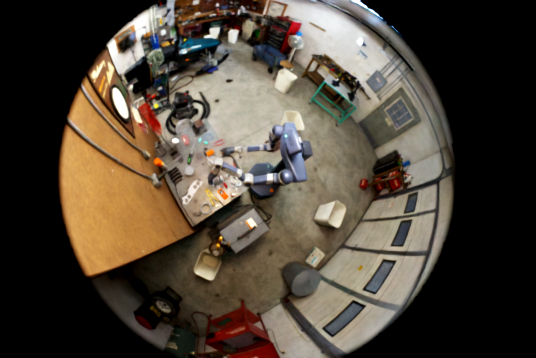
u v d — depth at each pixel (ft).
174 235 2.911
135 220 1.692
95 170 1.018
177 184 4.598
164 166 4.344
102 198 1.032
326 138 9.702
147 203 2.489
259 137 8.704
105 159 1.384
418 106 4.065
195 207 4.540
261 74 10.320
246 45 11.586
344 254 6.883
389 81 5.474
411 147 6.515
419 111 4.198
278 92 10.013
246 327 3.599
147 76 6.680
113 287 2.638
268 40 10.545
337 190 8.829
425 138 4.636
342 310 3.167
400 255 3.125
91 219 0.647
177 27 7.622
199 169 4.870
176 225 3.444
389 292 2.053
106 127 1.566
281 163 5.515
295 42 7.990
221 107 8.807
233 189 4.919
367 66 6.357
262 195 7.068
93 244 0.503
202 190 4.721
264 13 8.617
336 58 8.228
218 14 8.820
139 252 1.308
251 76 10.056
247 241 4.580
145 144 4.233
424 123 4.181
